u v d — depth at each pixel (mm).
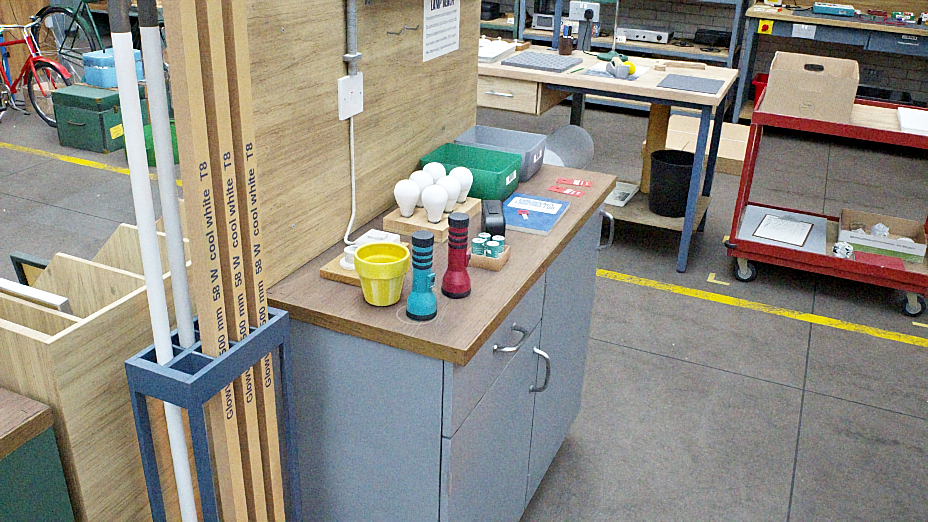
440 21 2017
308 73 1544
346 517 1698
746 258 3652
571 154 4067
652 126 4037
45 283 1732
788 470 2519
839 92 3260
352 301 1539
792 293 3641
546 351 2028
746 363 3087
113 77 5134
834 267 3491
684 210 3875
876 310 3518
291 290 1571
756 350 3177
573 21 6342
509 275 1663
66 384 1225
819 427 2728
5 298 1502
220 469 1374
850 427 2732
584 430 2677
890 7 5746
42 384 1226
